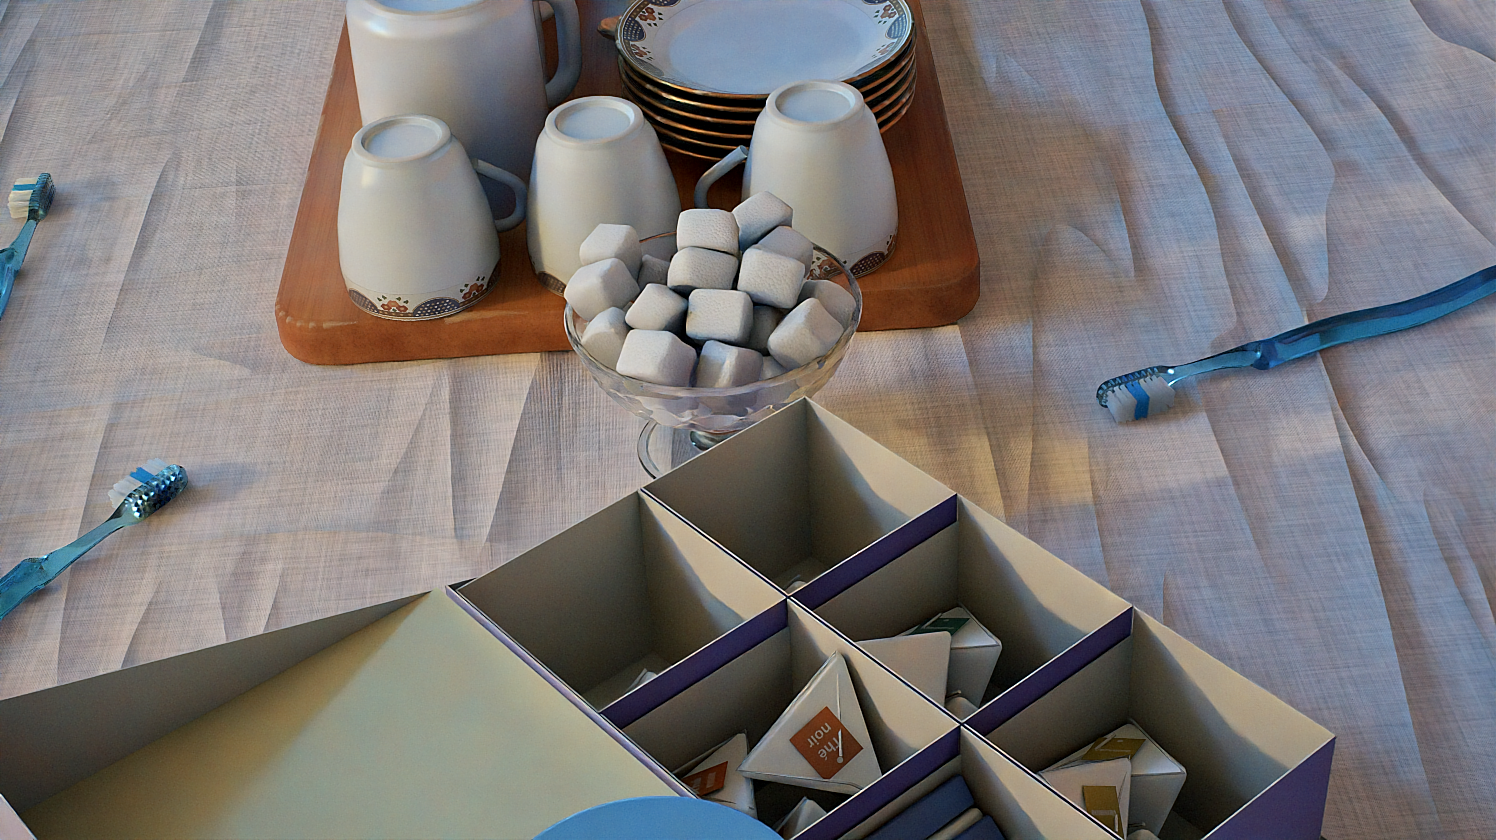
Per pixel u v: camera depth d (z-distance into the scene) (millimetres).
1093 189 920
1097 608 620
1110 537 738
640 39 911
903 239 858
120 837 553
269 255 912
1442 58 987
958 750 579
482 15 838
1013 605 653
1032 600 644
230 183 962
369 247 815
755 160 825
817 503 716
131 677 565
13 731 548
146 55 1067
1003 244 890
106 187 965
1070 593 627
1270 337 811
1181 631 699
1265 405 793
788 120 810
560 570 653
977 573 660
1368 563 721
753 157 827
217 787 565
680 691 604
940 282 833
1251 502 749
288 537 761
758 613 612
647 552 673
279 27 1085
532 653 661
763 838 205
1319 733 568
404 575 742
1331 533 734
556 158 811
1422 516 738
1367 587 711
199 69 1052
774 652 623
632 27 915
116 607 736
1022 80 1001
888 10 918
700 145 878
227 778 568
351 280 830
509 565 637
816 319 722
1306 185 914
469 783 562
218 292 891
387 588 737
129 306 886
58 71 1058
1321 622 699
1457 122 943
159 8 1109
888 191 831
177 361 852
